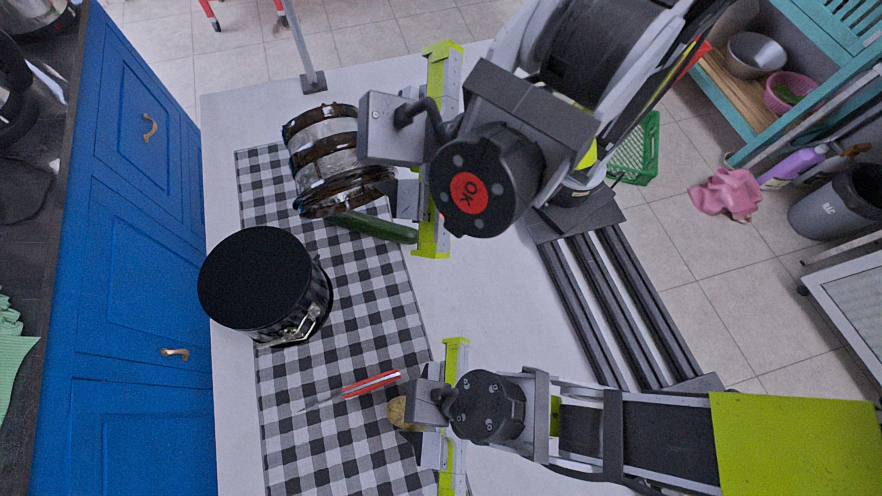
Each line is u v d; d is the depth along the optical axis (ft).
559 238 2.142
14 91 2.226
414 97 1.039
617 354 1.986
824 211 4.763
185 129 4.144
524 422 1.070
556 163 0.672
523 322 2.056
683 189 5.478
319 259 2.198
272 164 2.490
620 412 0.957
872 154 4.995
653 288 2.036
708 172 5.607
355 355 1.975
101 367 2.166
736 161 5.479
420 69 2.874
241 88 2.784
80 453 1.874
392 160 0.755
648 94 1.346
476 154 0.624
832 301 4.312
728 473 0.745
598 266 2.104
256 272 1.686
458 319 2.061
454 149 0.649
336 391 1.900
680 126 5.980
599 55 0.596
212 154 2.528
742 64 5.337
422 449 1.378
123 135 2.982
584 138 0.561
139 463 2.229
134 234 2.793
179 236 3.415
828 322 4.660
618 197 5.417
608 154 1.706
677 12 0.609
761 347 4.529
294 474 1.748
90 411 2.008
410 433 1.483
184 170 3.860
